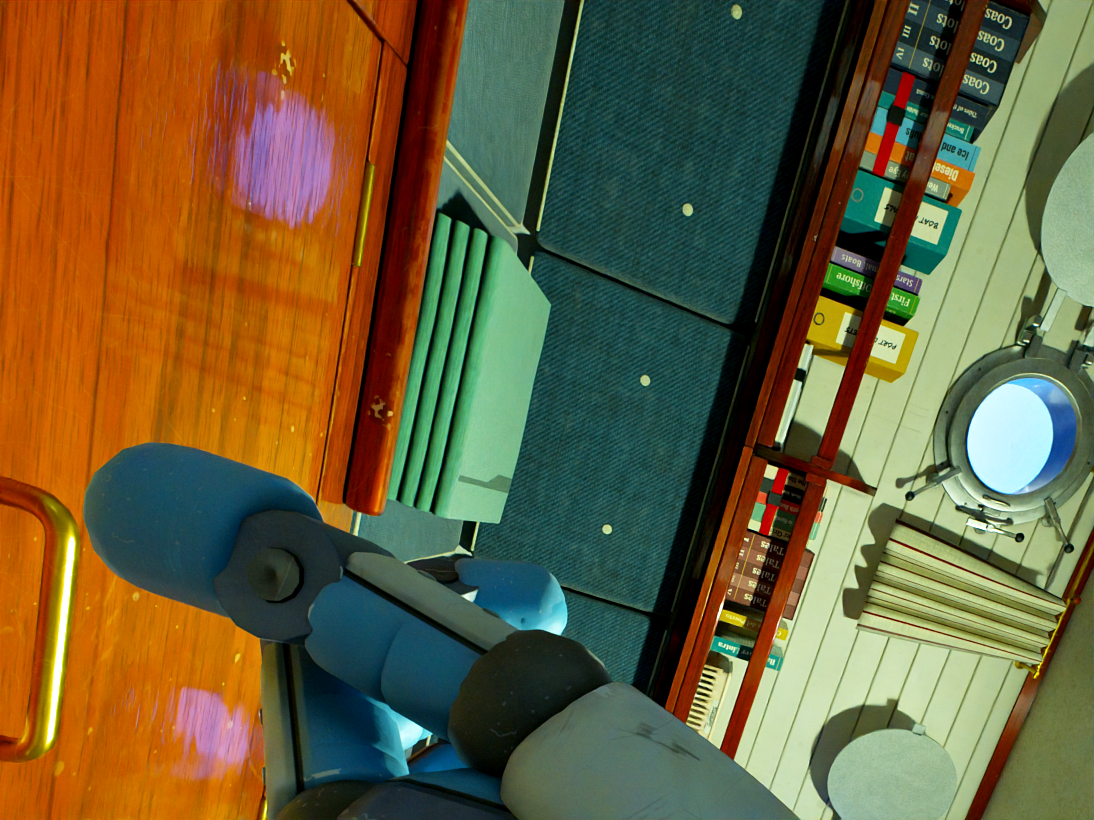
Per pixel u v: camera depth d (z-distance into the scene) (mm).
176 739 448
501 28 1288
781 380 1619
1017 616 1809
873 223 1590
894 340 1643
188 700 448
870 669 1984
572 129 1580
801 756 2041
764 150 1629
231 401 409
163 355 358
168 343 359
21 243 284
